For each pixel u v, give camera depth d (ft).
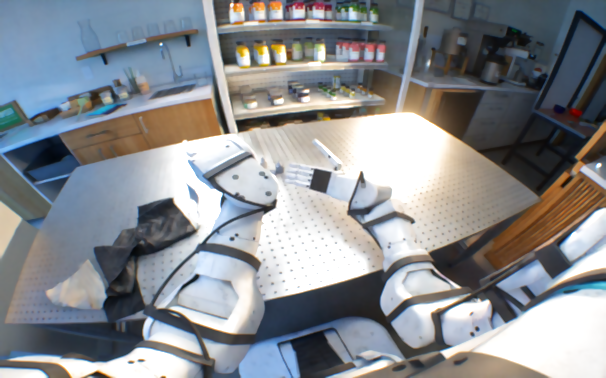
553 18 5.028
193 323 0.756
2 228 1.642
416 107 4.875
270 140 3.246
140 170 2.735
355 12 3.241
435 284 1.183
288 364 1.852
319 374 1.043
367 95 4.827
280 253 1.817
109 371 0.364
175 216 2.096
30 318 1.046
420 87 4.507
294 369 1.807
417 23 2.985
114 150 3.829
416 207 2.202
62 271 1.485
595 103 6.344
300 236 1.968
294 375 1.752
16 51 2.491
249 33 3.938
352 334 2.163
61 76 3.422
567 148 8.052
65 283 1.347
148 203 2.185
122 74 4.042
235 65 3.928
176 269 0.996
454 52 4.898
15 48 2.436
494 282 0.543
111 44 3.425
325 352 1.590
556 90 4.714
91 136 3.316
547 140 6.711
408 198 2.305
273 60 3.879
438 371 0.185
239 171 1.154
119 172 2.711
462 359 0.184
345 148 3.063
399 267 1.263
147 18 3.301
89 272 1.511
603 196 1.826
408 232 1.467
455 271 3.877
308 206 2.235
